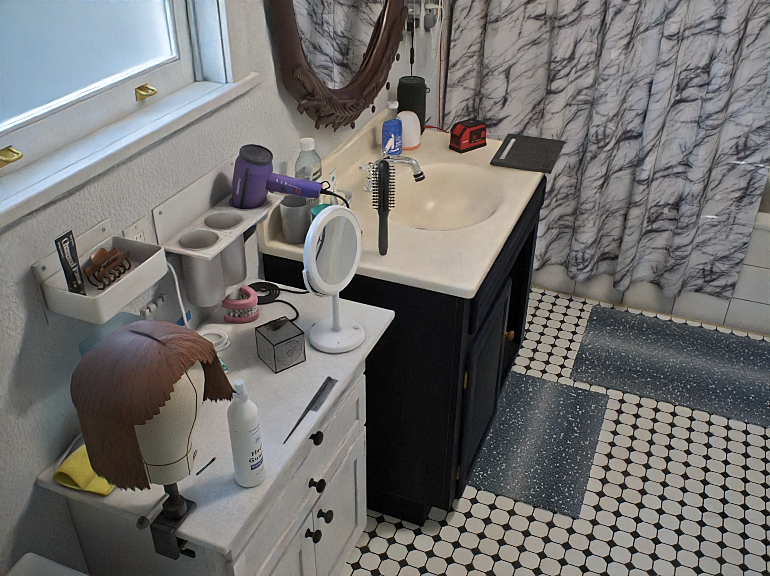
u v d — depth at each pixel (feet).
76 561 5.047
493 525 7.523
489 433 8.562
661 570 7.095
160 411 3.560
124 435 3.489
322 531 5.979
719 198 9.560
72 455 4.464
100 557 5.010
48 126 4.340
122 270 4.634
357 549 7.269
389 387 6.730
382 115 8.315
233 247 5.434
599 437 8.580
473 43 9.900
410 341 6.375
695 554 7.249
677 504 7.766
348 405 5.925
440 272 6.061
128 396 3.435
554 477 8.019
